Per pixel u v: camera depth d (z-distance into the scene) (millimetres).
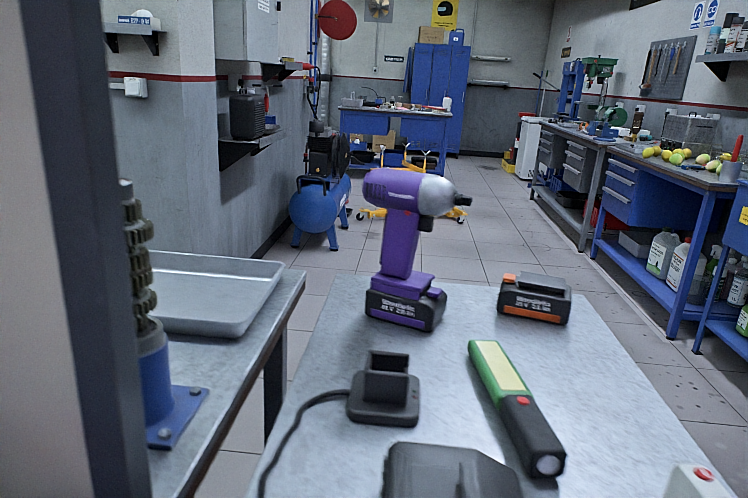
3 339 347
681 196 3317
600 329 834
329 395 608
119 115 2025
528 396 583
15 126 298
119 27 1802
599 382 683
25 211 315
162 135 2037
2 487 391
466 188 6327
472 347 706
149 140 2048
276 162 3742
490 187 6483
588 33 6405
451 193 732
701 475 427
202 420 560
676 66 4056
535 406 565
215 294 866
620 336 2774
